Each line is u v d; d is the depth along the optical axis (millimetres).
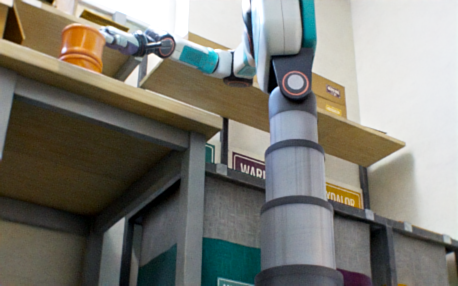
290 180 1184
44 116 1373
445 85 2433
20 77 1237
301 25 1293
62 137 1452
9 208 1739
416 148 2483
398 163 2548
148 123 1367
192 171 1376
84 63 1350
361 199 2589
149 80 2116
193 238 1315
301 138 1233
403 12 2747
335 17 2989
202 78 2103
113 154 1521
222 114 2299
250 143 2398
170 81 2120
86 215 1854
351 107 2813
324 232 1144
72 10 1836
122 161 1553
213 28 2511
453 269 2192
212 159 2232
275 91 1298
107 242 1926
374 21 2905
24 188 1696
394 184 2538
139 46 1676
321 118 2315
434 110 2450
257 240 1701
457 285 2161
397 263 1988
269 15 1282
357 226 1935
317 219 1145
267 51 1292
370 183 2661
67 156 1533
